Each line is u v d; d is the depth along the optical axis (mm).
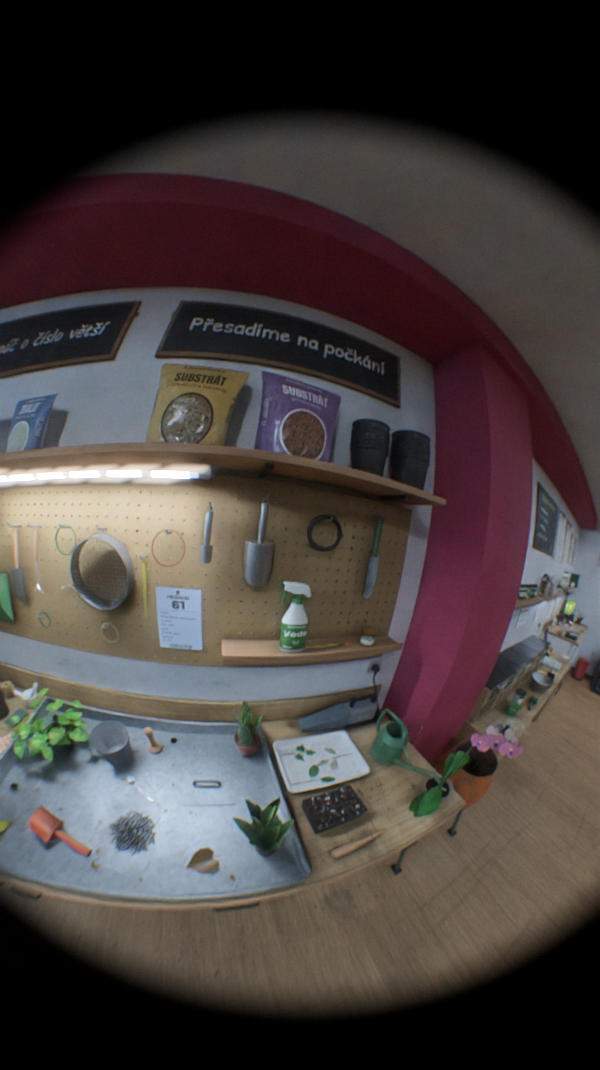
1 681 399
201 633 706
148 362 478
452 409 752
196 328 481
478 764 714
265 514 664
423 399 822
